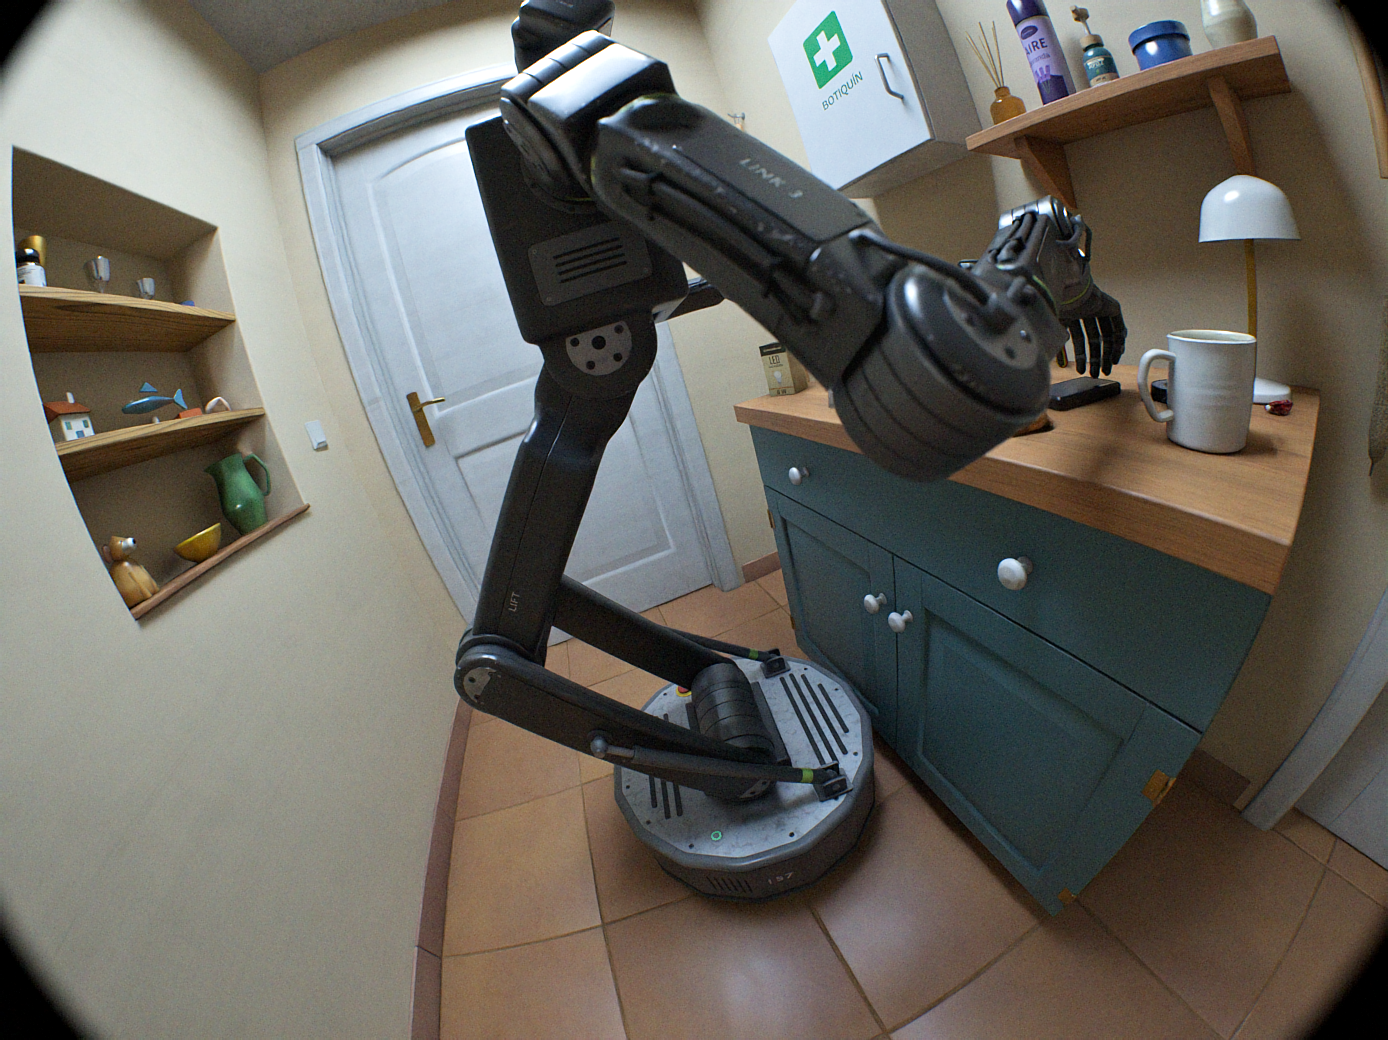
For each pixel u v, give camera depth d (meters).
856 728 0.710
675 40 1.065
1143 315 0.446
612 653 0.787
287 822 0.447
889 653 0.698
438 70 0.886
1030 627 0.380
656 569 1.696
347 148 0.923
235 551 0.576
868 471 0.594
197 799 0.308
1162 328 0.424
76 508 0.255
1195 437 0.227
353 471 1.165
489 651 0.477
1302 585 0.277
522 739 1.198
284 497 0.846
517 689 0.482
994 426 0.152
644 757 0.514
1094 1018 0.225
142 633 0.329
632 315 0.394
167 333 0.523
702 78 1.140
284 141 0.787
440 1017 0.430
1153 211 0.358
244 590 0.581
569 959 0.566
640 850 0.794
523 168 0.313
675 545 1.692
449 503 1.390
